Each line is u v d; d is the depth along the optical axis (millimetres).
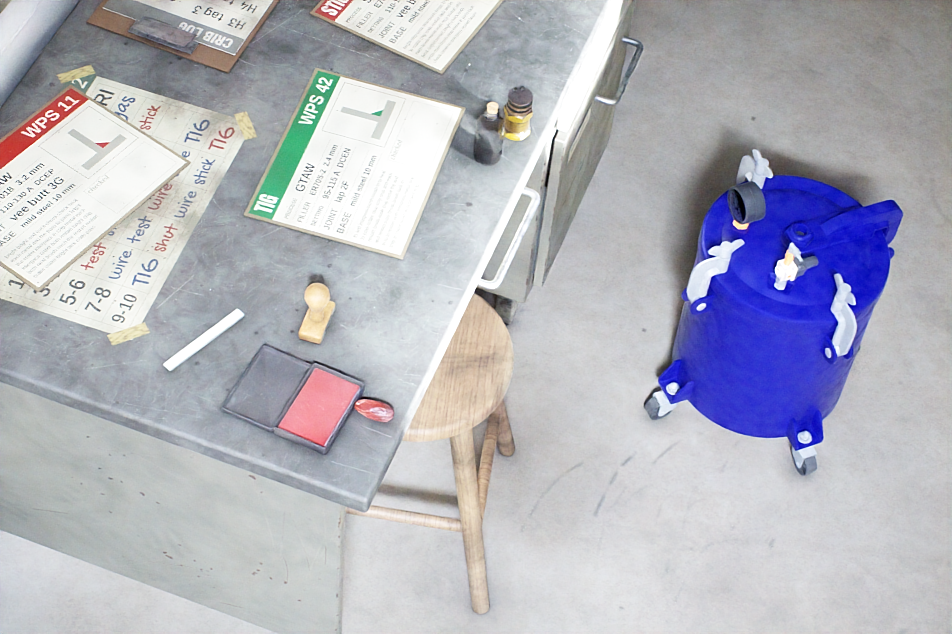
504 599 3145
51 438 2546
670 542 3233
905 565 3241
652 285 3559
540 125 2739
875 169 3774
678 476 3313
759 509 3285
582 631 3121
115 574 3118
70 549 2773
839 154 3791
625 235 3626
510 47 2827
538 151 2720
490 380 2851
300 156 2667
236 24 2806
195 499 2532
